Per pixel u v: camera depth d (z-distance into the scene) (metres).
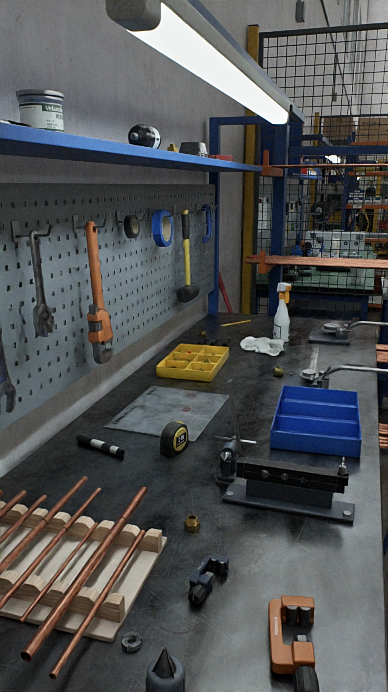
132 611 0.757
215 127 2.258
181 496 1.037
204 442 1.254
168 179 1.931
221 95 2.491
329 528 0.940
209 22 0.886
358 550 0.883
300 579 0.818
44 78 1.165
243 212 3.141
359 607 0.764
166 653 0.605
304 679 0.620
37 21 1.125
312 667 0.644
